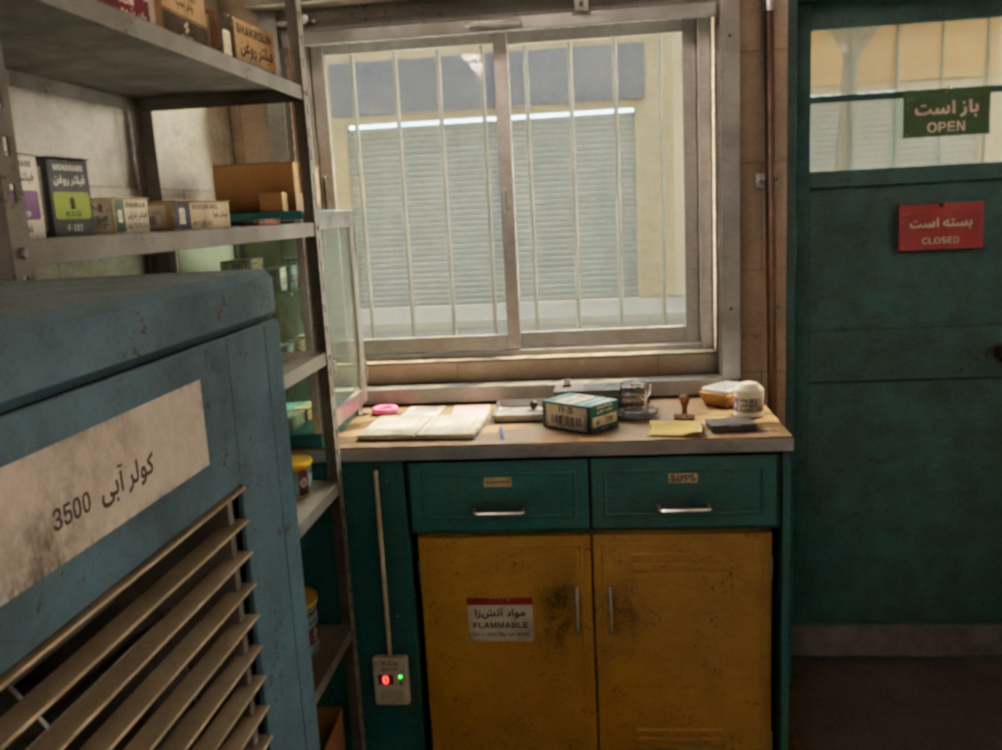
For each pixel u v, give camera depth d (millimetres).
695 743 2329
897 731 2549
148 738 623
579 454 2167
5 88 972
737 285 2518
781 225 2563
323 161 2721
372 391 2682
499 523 2239
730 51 2404
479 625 2330
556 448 2170
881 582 2909
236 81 1886
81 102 1874
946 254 2699
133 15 1262
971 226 2655
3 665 470
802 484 2856
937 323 2739
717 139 2536
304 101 2007
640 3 2421
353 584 2304
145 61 1608
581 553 2266
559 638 2317
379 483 2245
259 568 826
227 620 796
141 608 619
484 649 2342
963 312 2726
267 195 2137
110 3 1337
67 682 523
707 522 2188
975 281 2705
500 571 2297
